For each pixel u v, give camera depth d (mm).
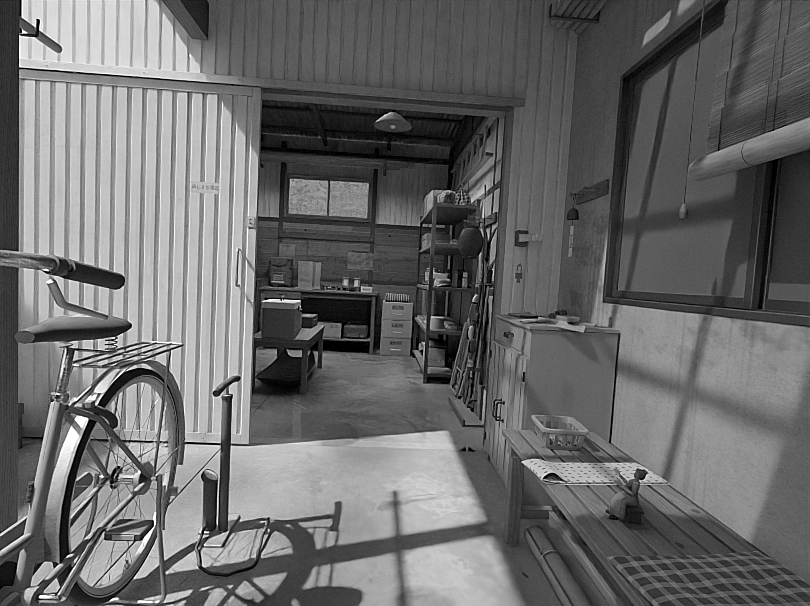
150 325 2654
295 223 6518
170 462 1726
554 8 2719
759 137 1177
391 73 2690
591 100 2505
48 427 1076
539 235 2663
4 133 1256
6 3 1241
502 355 2439
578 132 2653
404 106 2741
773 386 1273
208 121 2600
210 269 2652
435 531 1920
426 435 3091
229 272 2667
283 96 2689
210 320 2671
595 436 1916
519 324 2198
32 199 2574
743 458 1362
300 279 6177
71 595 1178
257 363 5153
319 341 5047
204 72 2632
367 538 1842
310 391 4068
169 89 2574
